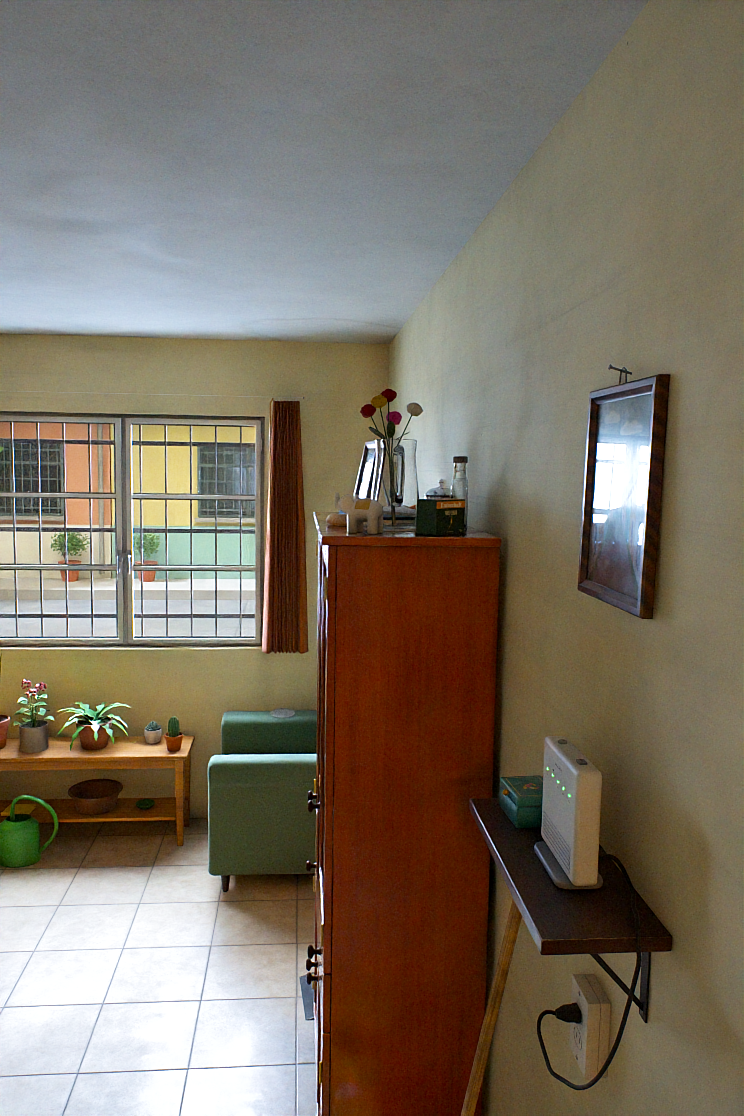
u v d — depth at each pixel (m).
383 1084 1.884
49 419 4.138
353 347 4.194
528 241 1.650
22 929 3.314
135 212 2.044
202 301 3.165
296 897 3.592
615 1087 1.169
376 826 1.821
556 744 1.169
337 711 1.788
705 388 0.926
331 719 1.790
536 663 1.572
